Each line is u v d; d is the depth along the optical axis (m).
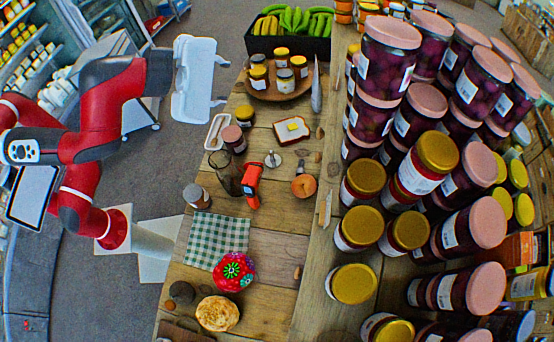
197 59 0.433
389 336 0.247
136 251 1.055
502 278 0.157
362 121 0.346
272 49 1.084
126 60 0.326
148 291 1.281
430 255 0.308
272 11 1.027
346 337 0.339
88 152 0.345
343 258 0.412
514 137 0.254
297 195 0.745
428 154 0.256
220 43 2.404
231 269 0.589
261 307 0.641
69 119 1.494
